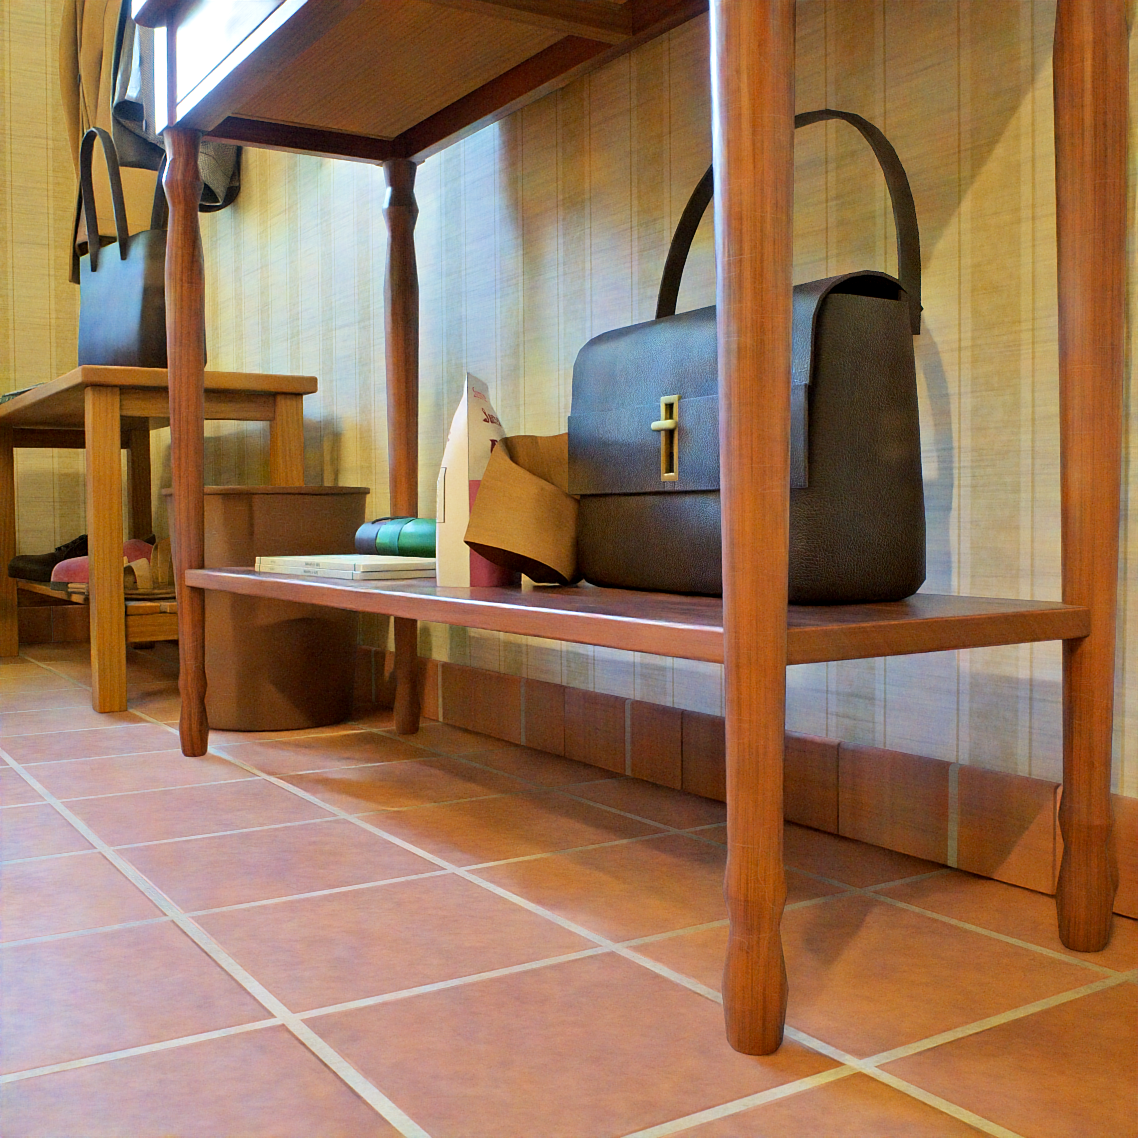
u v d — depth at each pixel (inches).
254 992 27.16
